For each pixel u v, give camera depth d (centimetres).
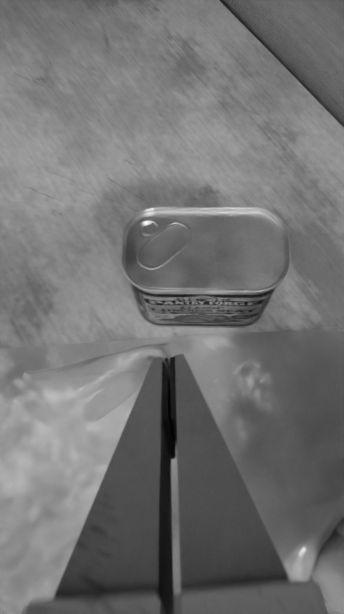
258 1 41.1
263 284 26.2
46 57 43.8
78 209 37.8
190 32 44.1
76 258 36.2
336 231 36.1
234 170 38.4
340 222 36.3
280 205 37.1
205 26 44.3
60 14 45.7
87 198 38.1
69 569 10.1
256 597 8.6
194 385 15.0
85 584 9.7
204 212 28.0
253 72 42.0
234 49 43.1
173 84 41.9
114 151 39.6
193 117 40.5
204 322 32.2
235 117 40.3
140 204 37.7
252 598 8.6
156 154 39.3
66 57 43.6
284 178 37.9
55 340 34.0
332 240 35.8
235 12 44.9
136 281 26.6
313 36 37.4
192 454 12.4
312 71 39.8
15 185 38.9
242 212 27.9
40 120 41.1
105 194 38.2
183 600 8.8
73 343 33.9
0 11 46.2
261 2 40.8
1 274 36.0
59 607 9.0
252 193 37.6
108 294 35.1
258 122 40.0
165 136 39.9
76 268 35.9
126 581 9.6
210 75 42.1
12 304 35.1
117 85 42.2
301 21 37.7
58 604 9.0
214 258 26.9
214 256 27.0
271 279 26.3
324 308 33.9
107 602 8.9
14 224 37.6
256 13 42.2
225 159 38.8
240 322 32.0
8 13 46.1
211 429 13.2
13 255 36.6
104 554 10.2
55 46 44.2
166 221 27.7
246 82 41.6
